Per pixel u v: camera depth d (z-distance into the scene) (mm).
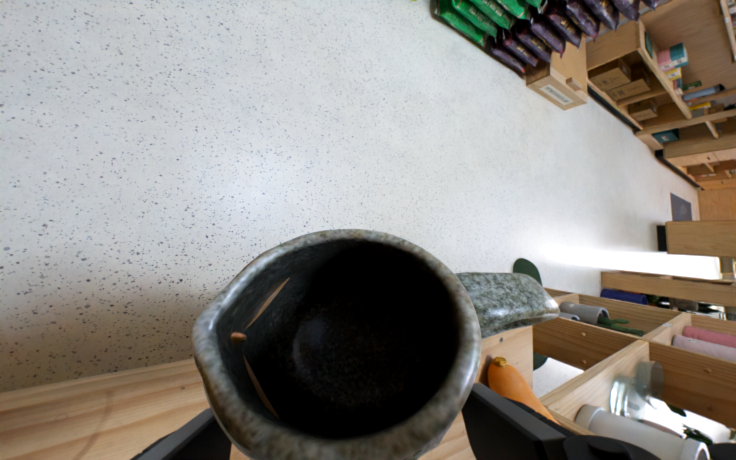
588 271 2218
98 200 651
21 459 103
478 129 1522
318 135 980
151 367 137
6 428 101
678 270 4046
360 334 135
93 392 115
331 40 1039
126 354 658
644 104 2773
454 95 1427
